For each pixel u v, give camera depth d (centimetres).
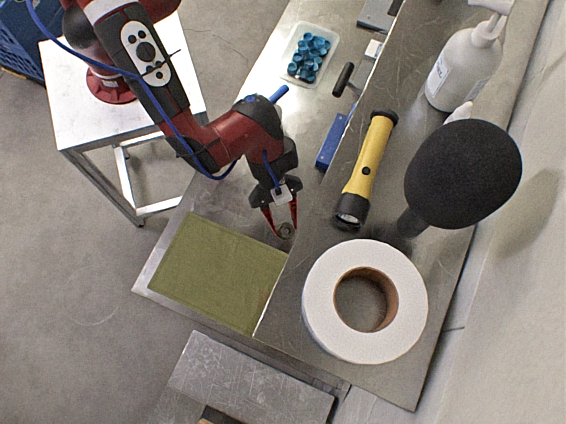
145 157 223.2
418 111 67.6
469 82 59.7
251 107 83.5
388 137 63.5
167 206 200.6
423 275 59.8
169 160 222.8
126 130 135.6
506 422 35.3
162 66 75.4
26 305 200.4
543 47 67.8
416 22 72.8
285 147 93.4
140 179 219.5
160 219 213.2
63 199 216.2
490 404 38.9
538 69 65.7
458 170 39.9
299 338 57.3
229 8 252.1
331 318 53.2
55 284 203.4
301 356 56.6
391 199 63.2
